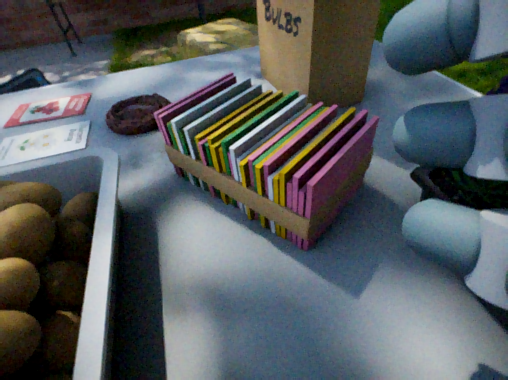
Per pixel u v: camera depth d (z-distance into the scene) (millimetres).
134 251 237
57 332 158
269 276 211
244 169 208
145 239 245
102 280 158
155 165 317
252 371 169
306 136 217
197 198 275
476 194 182
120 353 182
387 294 194
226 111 256
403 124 110
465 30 78
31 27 3036
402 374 162
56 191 208
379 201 252
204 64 512
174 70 505
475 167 93
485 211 94
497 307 172
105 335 139
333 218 241
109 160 236
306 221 194
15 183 203
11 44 3088
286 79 378
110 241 176
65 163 243
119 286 216
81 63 2622
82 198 236
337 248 223
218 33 1776
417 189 259
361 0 291
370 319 184
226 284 209
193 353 179
